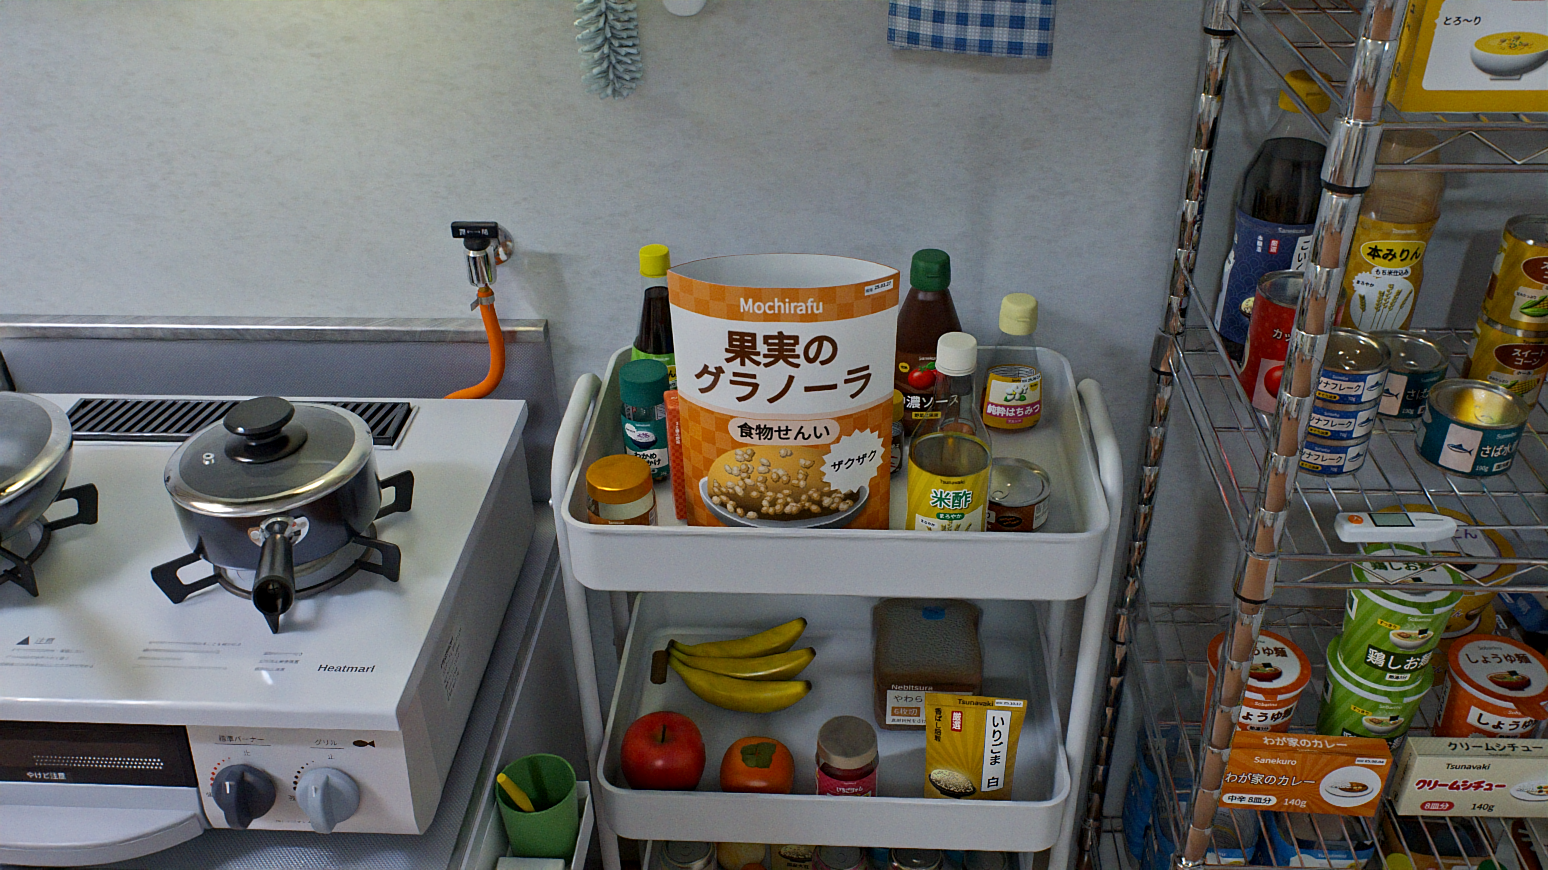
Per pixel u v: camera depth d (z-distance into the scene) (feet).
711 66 3.973
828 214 4.214
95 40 4.037
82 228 4.394
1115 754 5.459
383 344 4.505
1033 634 4.803
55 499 3.549
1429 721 5.259
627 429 3.969
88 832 3.308
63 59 4.076
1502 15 2.580
